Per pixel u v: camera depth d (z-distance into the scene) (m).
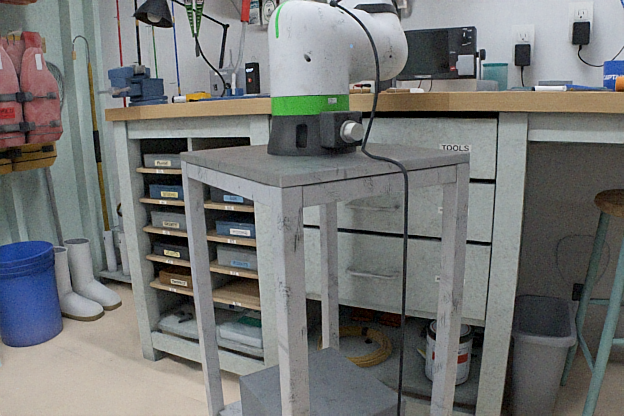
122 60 2.031
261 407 0.889
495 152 0.953
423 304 1.105
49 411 1.332
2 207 1.964
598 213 1.413
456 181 0.730
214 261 1.487
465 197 0.745
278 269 0.600
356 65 0.782
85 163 2.263
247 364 1.417
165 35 2.065
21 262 1.654
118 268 2.428
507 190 0.956
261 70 1.875
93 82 2.302
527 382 1.168
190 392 1.448
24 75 1.653
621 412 1.214
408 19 1.562
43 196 2.152
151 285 1.584
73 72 2.152
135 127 1.428
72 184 2.300
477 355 1.339
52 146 1.928
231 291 1.499
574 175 1.425
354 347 1.433
